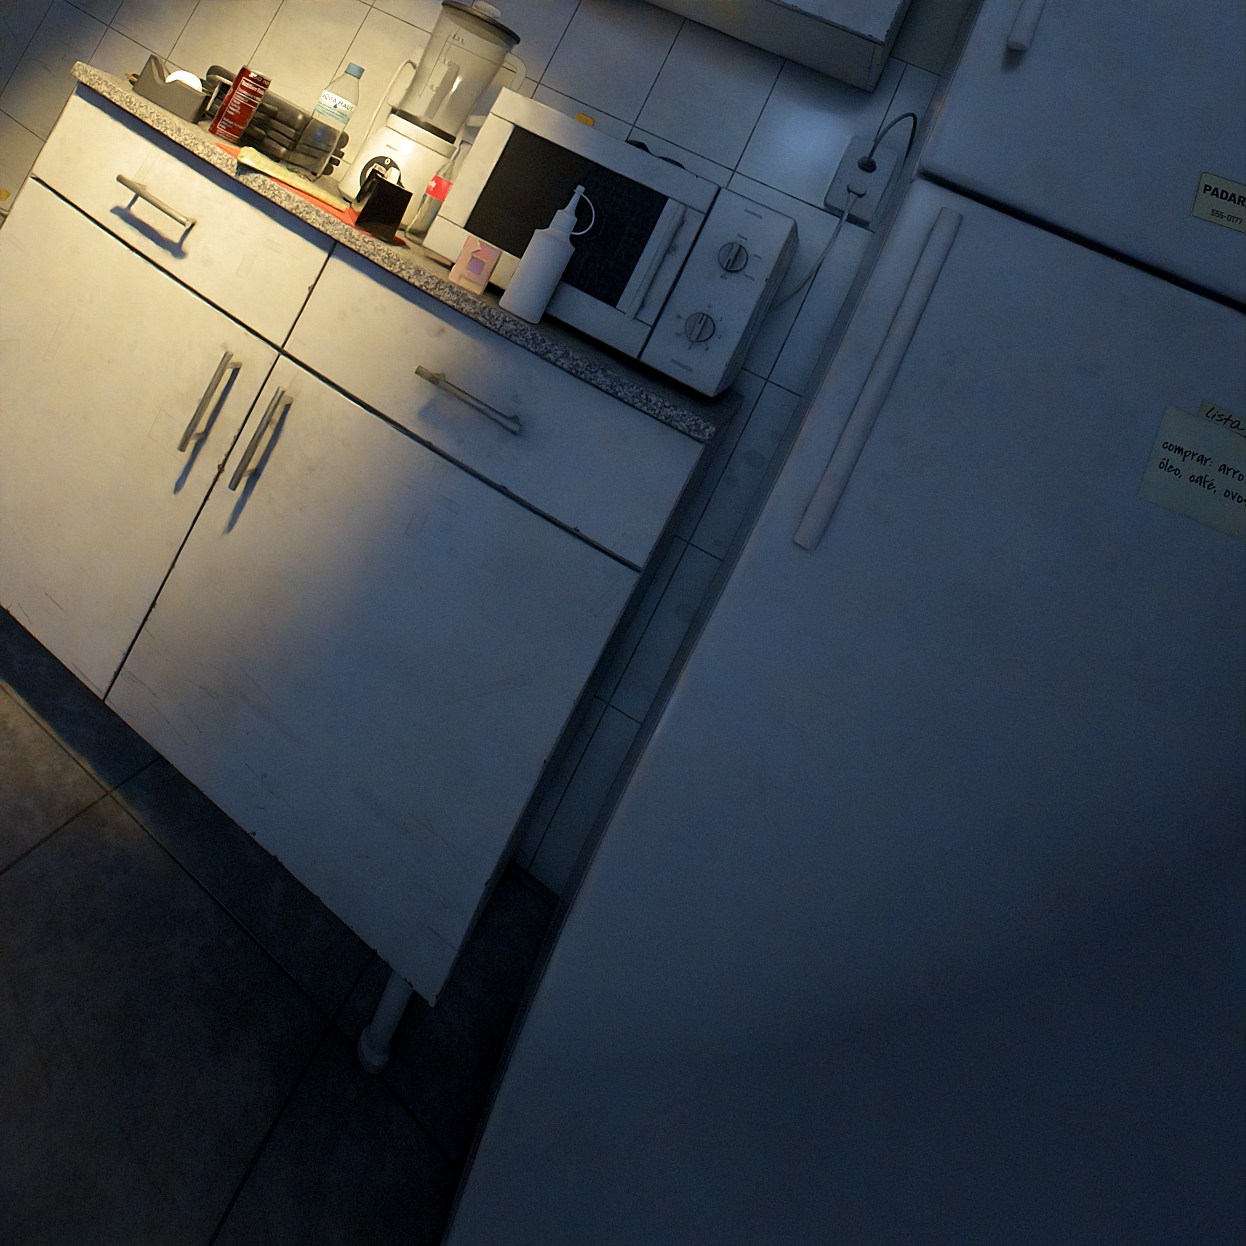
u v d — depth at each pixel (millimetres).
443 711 1026
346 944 1083
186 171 1337
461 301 1163
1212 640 743
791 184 1613
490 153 1325
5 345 1315
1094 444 816
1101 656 759
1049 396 839
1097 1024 686
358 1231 853
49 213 1370
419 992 937
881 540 833
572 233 1224
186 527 1166
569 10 1810
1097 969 695
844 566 832
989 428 843
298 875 999
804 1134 705
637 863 785
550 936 985
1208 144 876
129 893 1016
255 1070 917
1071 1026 689
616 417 1098
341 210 1313
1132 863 709
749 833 774
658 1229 709
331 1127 906
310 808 1020
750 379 1523
